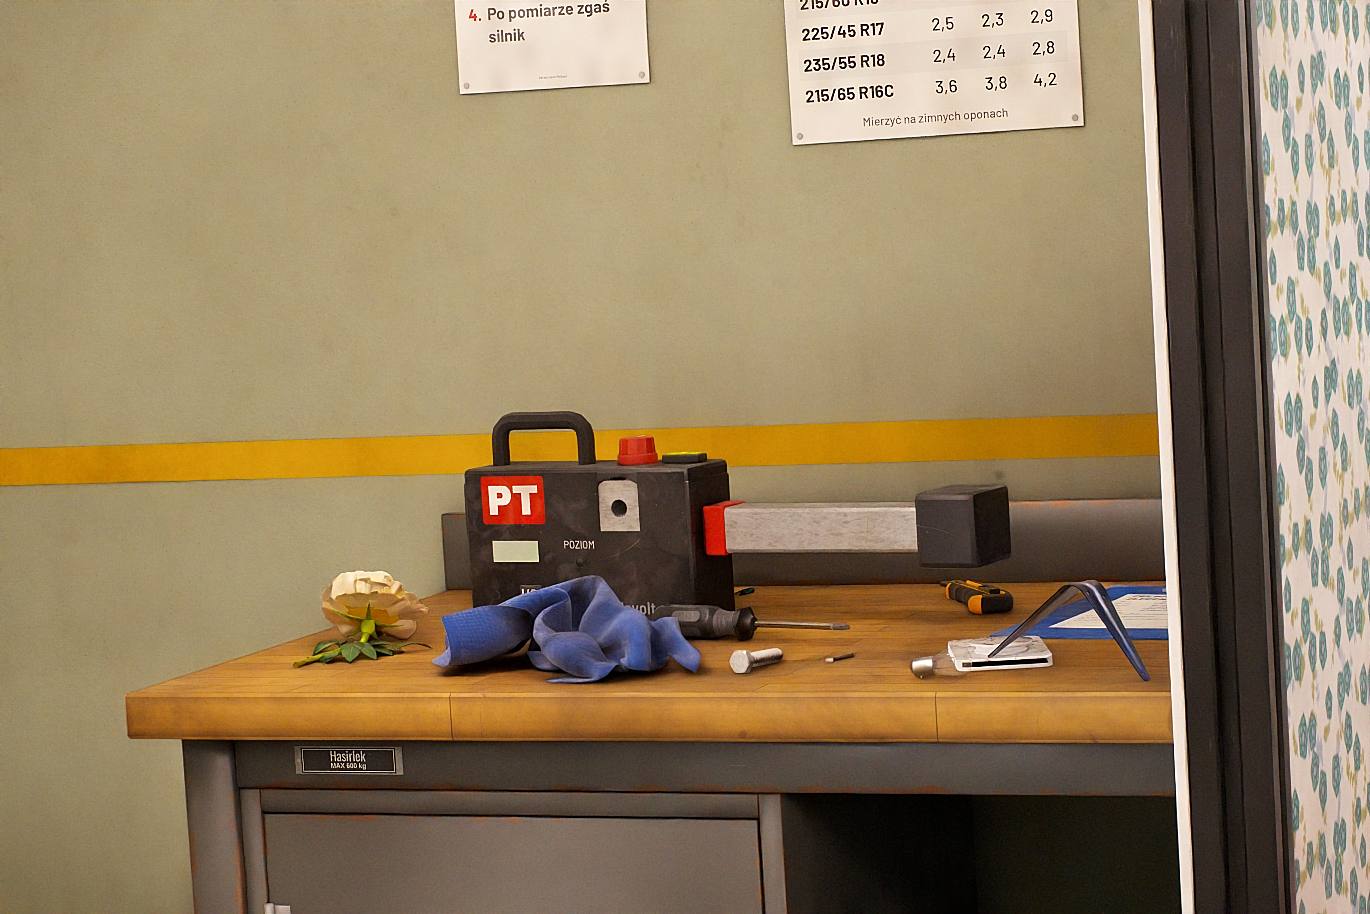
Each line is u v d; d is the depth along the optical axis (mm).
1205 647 1585
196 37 3636
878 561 3401
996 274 3354
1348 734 1948
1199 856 1596
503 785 2885
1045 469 3356
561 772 2865
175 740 3729
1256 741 1580
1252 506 1570
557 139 3502
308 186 3607
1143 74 1569
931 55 3352
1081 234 3320
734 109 3432
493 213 3535
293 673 3018
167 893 3751
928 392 3390
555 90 3498
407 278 3577
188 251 3665
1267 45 1792
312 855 2956
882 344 3402
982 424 3373
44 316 3735
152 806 3747
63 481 3745
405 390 3591
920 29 3353
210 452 3678
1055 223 3328
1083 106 3307
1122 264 3308
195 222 3658
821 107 3397
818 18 3389
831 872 2914
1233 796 1596
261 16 3607
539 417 3250
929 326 3383
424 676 2952
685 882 2836
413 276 3574
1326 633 1897
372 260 3589
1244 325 1563
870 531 3079
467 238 3549
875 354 3405
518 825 2884
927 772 2752
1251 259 1564
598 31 3472
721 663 2925
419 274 3572
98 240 3702
